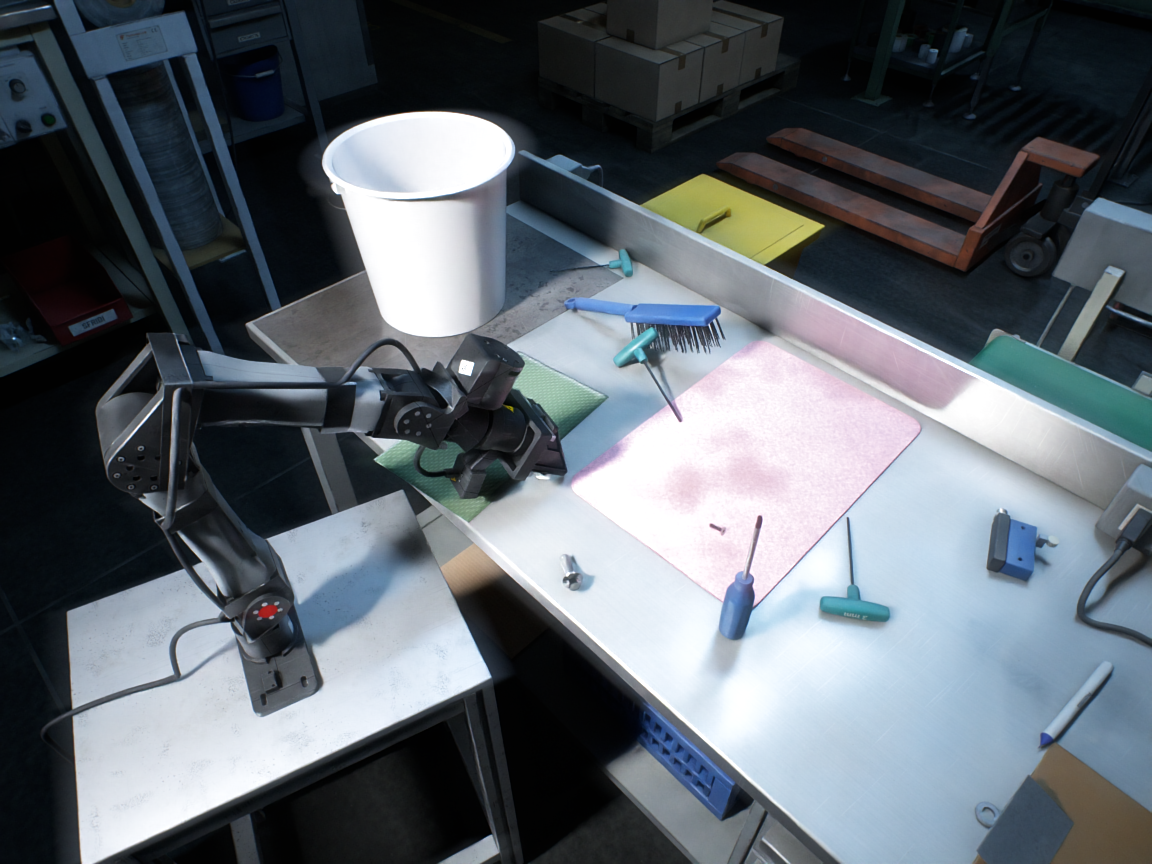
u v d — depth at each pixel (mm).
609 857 1481
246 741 882
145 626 987
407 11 5149
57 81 1886
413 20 5017
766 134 3802
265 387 684
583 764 1607
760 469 1030
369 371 798
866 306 2773
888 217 3058
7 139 1859
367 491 2138
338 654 960
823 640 853
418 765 1604
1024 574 902
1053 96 4160
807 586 903
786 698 804
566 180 1426
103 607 1006
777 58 4148
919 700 803
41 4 1787
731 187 2130
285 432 2302
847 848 702
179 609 1005
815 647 847
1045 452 1005
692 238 1269
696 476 1021
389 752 1623
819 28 4939
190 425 665
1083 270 1510
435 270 1135
